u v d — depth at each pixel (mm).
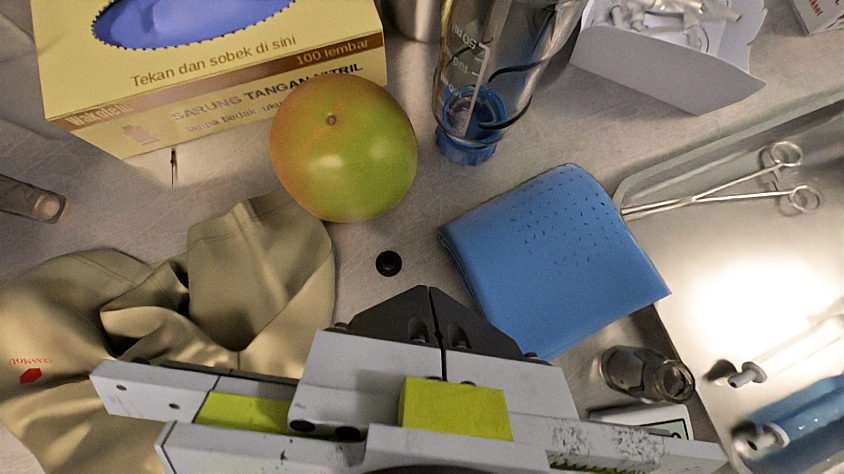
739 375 267
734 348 284
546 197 268
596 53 300
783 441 254
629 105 321
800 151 309
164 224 290
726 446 250
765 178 311
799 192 310
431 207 299
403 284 287
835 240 303
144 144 289
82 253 272
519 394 114
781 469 256
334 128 209
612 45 284
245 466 87
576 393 275
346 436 97
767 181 311
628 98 323
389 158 218
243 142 305
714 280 294
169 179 297
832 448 256
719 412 275
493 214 265
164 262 278
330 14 255
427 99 317
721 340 285
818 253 300
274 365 259
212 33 259
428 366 115
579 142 313
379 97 220
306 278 276
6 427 238
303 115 212
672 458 120
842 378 282
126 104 245
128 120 259
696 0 304
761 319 289
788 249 300
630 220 301
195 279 259
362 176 214
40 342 248
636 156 313
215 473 89
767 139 315
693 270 295
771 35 340
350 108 210
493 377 117
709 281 293
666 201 295
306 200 230
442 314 154
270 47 249
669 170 291
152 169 298
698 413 275
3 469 254
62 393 237
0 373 243
